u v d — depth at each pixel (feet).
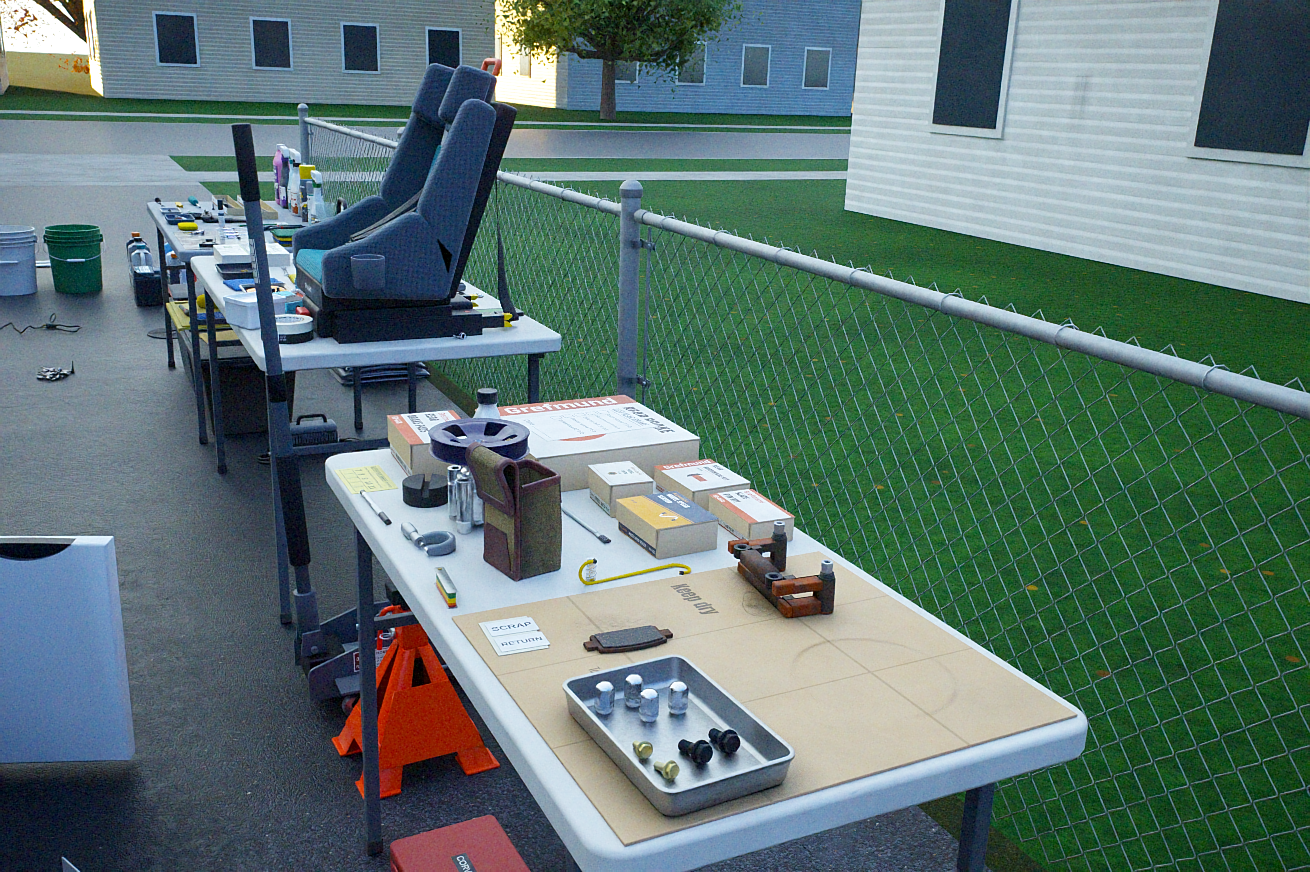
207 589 10.645
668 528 5.525
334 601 10.508
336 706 8.815
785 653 4.675
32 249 22.794
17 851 7.114
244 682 9.101
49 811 7.492
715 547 5.690
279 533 9.822
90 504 12.509
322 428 14.344
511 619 4.859
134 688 8.958
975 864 4.808
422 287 9.492
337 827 7.438
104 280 24.464
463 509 5.779
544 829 7.496
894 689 4.435
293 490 8.408
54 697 7.744
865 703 4.327
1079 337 6.466
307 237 10.196
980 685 4.491
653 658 4.351
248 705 8.784
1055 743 4.203
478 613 4.908
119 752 7.905
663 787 3.573
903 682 4.489
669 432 6.776
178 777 7.886
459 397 17.076
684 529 5.571
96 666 7.707
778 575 5.002
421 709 7.907
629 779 3.806
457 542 5.656
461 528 5.746
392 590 7.749
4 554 7.473
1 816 7.428
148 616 10.097
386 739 7.786
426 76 10.084
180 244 13.959
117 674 7.739
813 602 5.001
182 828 7.374
